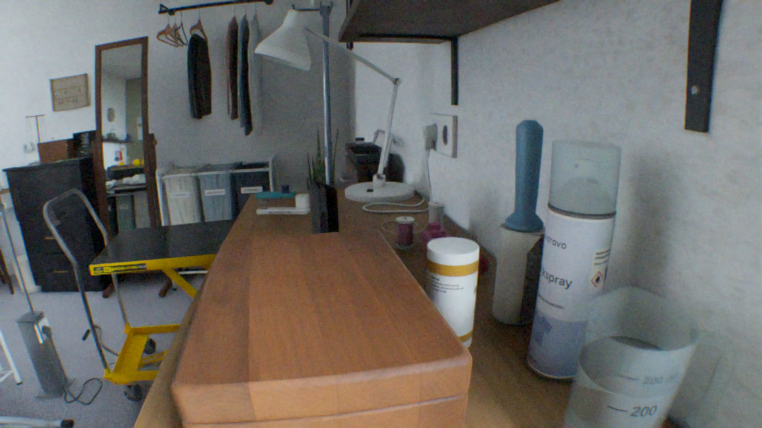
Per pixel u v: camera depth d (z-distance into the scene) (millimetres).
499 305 427
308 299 279
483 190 682
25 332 1328
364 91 2020
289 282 305
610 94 348
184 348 215
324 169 2620
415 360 210
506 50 551
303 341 228
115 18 2317
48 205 1229
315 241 395
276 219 839
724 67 216
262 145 2766
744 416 213
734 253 221
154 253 1398
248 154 2766
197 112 2310
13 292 2304
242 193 2493
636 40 297
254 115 2275
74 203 2224
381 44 1494
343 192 1073
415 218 833
